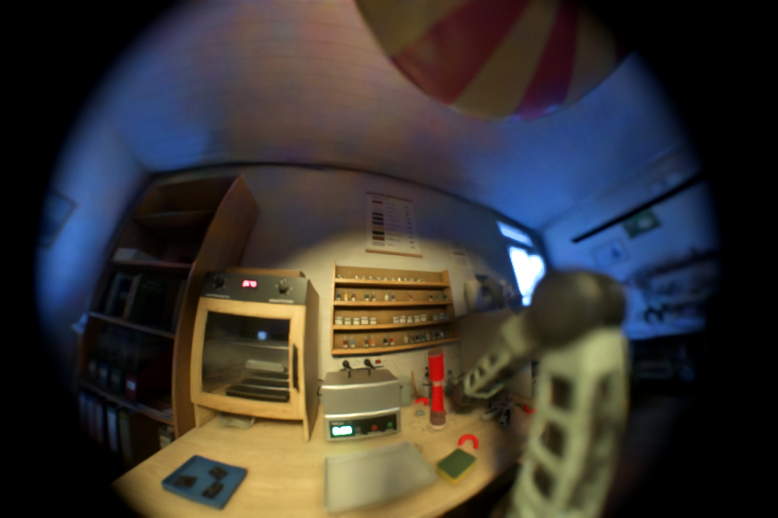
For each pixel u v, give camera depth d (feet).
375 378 1.597
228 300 1.303
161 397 0.744
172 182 1.452
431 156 3.566
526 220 5.910
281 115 2.194
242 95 1.512
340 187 3.799
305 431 1.094
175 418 0.612
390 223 3.756
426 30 0.253
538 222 5.916
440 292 3.269
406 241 3.686
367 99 2.177
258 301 1.415
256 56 0.966
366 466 0.798
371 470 0.753
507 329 0.748
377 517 0.351
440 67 0.421
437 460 0.805
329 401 1.263
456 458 0.723
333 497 0.475
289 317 1.475
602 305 0.239
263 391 1.394
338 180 3.884
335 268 2.793
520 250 5.268
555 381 0.360
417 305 3.084
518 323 0.661
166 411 0.615
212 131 1.909
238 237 2.257
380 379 1.559
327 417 1.189
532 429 0.337
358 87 1.923
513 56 0.250
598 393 0.194
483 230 4.991
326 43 1.082
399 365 2.638
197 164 2.469
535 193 4.215
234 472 0.443
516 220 6.461
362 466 0.797
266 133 2.486
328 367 2.315
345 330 2.607
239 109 1.747
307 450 0.927
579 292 0.307
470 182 4.319
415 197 4.465
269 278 1.535
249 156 2.914
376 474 0.710
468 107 0.634
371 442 1.136
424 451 0.946
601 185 2.729
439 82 0.511
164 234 1.665
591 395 0.191
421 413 1.614
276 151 3.020
